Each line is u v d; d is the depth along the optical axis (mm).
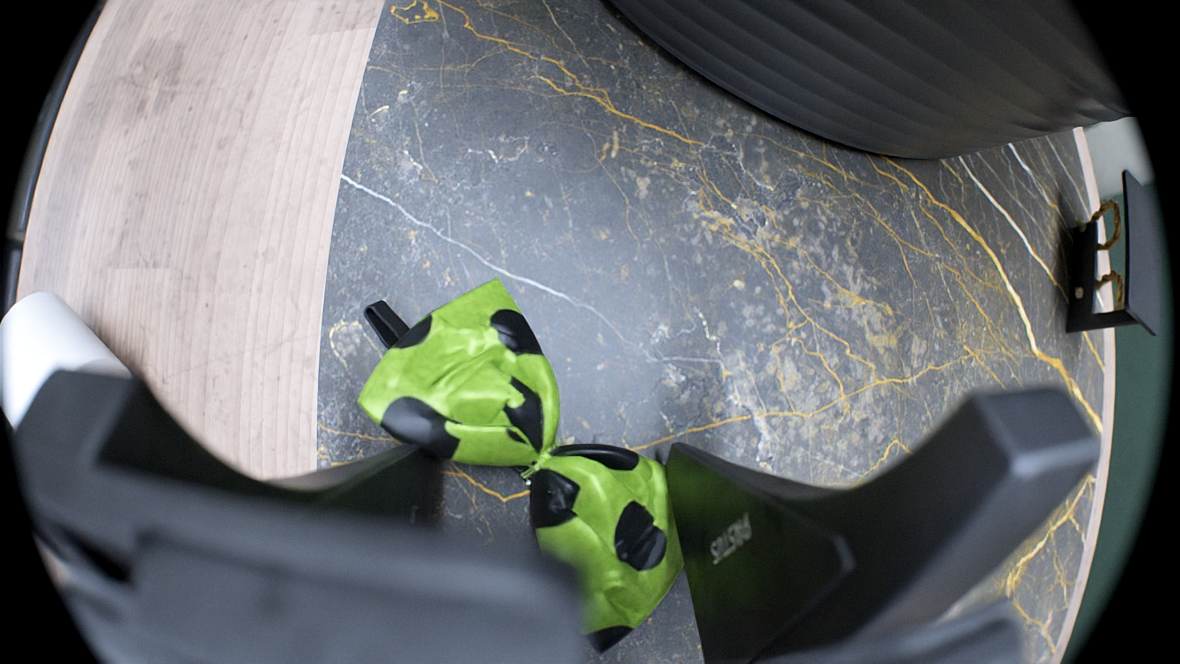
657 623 165
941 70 98
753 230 178
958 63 91
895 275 181
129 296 159
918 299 181
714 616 103
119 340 158
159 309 160
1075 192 198
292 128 170
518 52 177
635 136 178
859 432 175
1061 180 197
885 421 176
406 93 173
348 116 172
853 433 175
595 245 173
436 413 131
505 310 160
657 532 145
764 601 79
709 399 172
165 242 163
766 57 137
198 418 159
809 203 180
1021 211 191
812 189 181
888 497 51
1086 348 190
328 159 170
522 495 165
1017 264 188
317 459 161
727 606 96
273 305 165
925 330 180
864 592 53
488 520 164
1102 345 191
